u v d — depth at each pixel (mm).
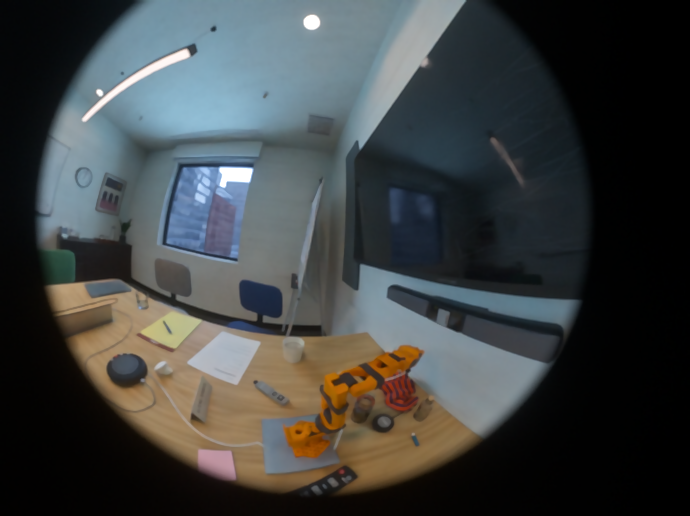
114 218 1071
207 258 1610
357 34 518
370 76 815
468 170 202
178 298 1393
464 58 108
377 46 581
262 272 1700
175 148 1691
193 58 539
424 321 329
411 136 390
